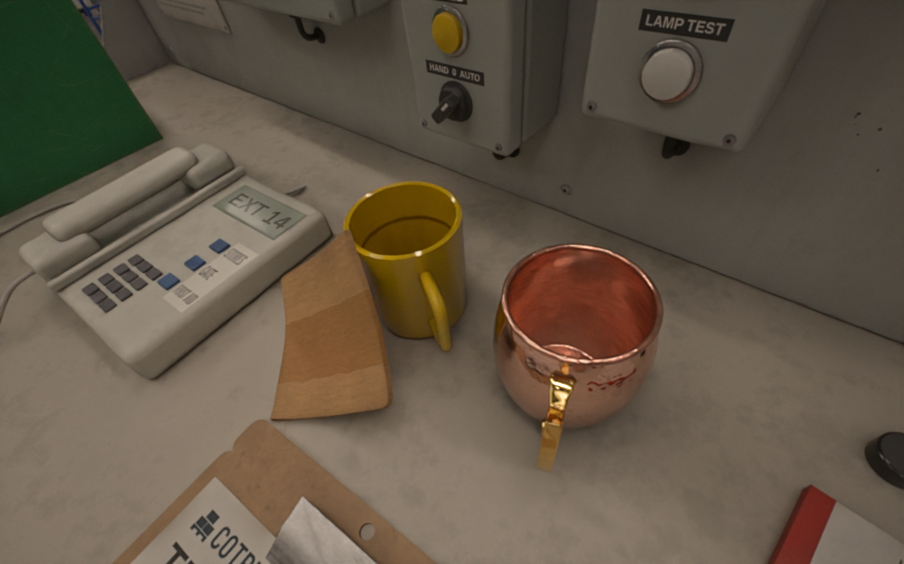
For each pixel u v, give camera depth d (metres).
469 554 0.233
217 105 0.656
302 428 0.292
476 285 0.362
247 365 0.330
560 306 0.300
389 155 0.513
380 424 0.288
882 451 0.236
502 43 0.254
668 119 0.220
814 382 0.278
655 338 0.213
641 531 0.233
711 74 0.196
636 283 0.243
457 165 0.465
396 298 0.289
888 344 0.291
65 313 0.387
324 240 0.412
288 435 0.289
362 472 0.268
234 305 0.357
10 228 0.483
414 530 0.244
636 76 0.217
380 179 0.481
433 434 0.280
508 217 0.416
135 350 0.309
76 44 0.489
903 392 0.269
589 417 0.229
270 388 0.315
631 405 0.280
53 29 0.470
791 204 0.277
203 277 0.351
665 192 0.328
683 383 0.287
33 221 0.492
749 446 0.256
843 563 0.209
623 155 0.331
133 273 0.359
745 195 0.292
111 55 0.729
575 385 0.209
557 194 0.400
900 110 0.217
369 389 0.263
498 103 0.283
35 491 0.280
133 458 0.289
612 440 0.266
